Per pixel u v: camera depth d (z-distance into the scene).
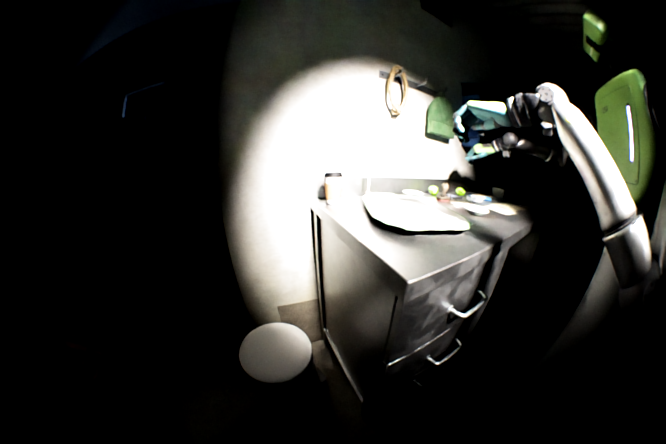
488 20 0.846
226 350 0.784
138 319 0.677
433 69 0.786
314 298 0.882
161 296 1.001
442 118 0.827
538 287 1.278
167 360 0.541
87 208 0.459
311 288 0.857
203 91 2.056
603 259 0.181
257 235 0.679
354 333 0.512
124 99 1.205
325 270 0.725
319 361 0.843
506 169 1.426
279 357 0.472
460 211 0.613
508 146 0.595
